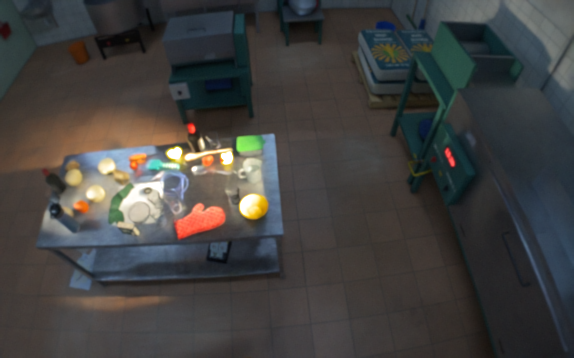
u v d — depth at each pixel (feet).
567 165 4.745
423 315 7.752
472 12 9.957
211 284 8.360
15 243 8.890
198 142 6.902
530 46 7.577
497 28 8.831
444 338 7.363
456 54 7.347
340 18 16.316
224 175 6.811
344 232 9.231
